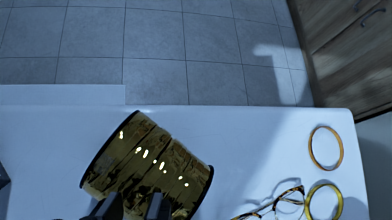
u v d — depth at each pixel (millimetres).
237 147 304
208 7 1449
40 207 229
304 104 1420
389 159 820
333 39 1173
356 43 1029
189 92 1251
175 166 193
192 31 1365
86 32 1205
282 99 1387
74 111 267
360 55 1011
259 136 316
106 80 1161
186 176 195
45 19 1167
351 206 323
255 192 293
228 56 1376
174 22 1354
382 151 855
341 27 1111
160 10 1355
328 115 358
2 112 244
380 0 870
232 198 284
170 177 187
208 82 1295
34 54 1102
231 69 1355
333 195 320
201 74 1298
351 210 322
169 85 1235
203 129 300
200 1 1448
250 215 264
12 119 245
